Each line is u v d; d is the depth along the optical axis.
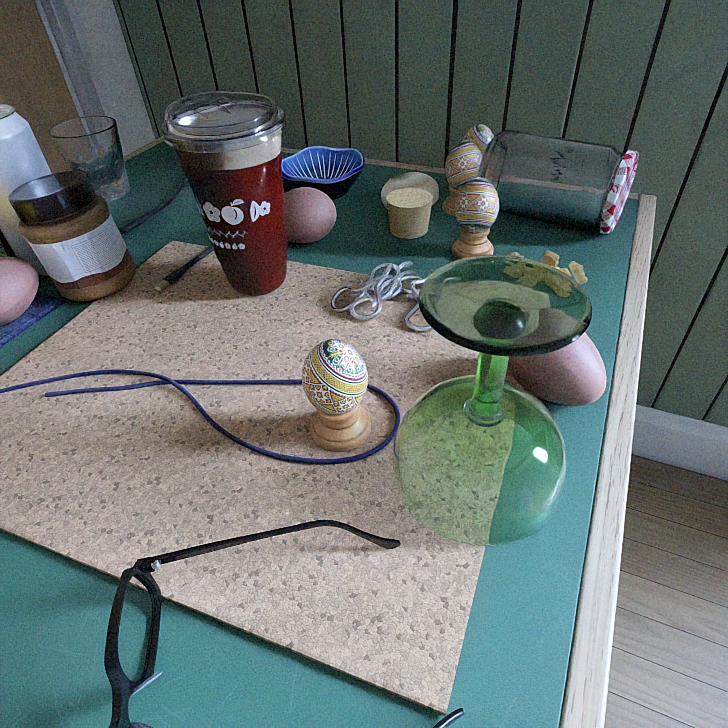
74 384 0.428
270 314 0.487
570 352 0.359
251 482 0.350
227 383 0.418
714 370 1.010
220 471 0.358
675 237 0.884
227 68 1.024
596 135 0.835
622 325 0.462
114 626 0.252
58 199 0.453
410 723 0.250
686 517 1.086
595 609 0.285
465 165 0.581
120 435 0.385
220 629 0.286
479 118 0.892
